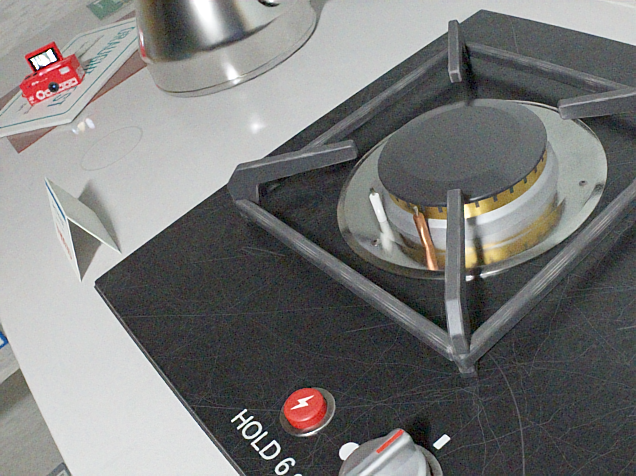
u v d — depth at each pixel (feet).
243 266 1.615
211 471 1.253
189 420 1.364
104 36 3.344
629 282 1.200
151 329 1.564
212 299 1.568
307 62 2.345
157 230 1.903
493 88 1.802
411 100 1.891
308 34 2.457
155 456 1.322
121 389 1.493
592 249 1.236
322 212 1.661
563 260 1.204
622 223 1.307
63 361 1.632
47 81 2.922
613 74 1.672
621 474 0.949
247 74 2.355
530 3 2.149
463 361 1.136
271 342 1.408
